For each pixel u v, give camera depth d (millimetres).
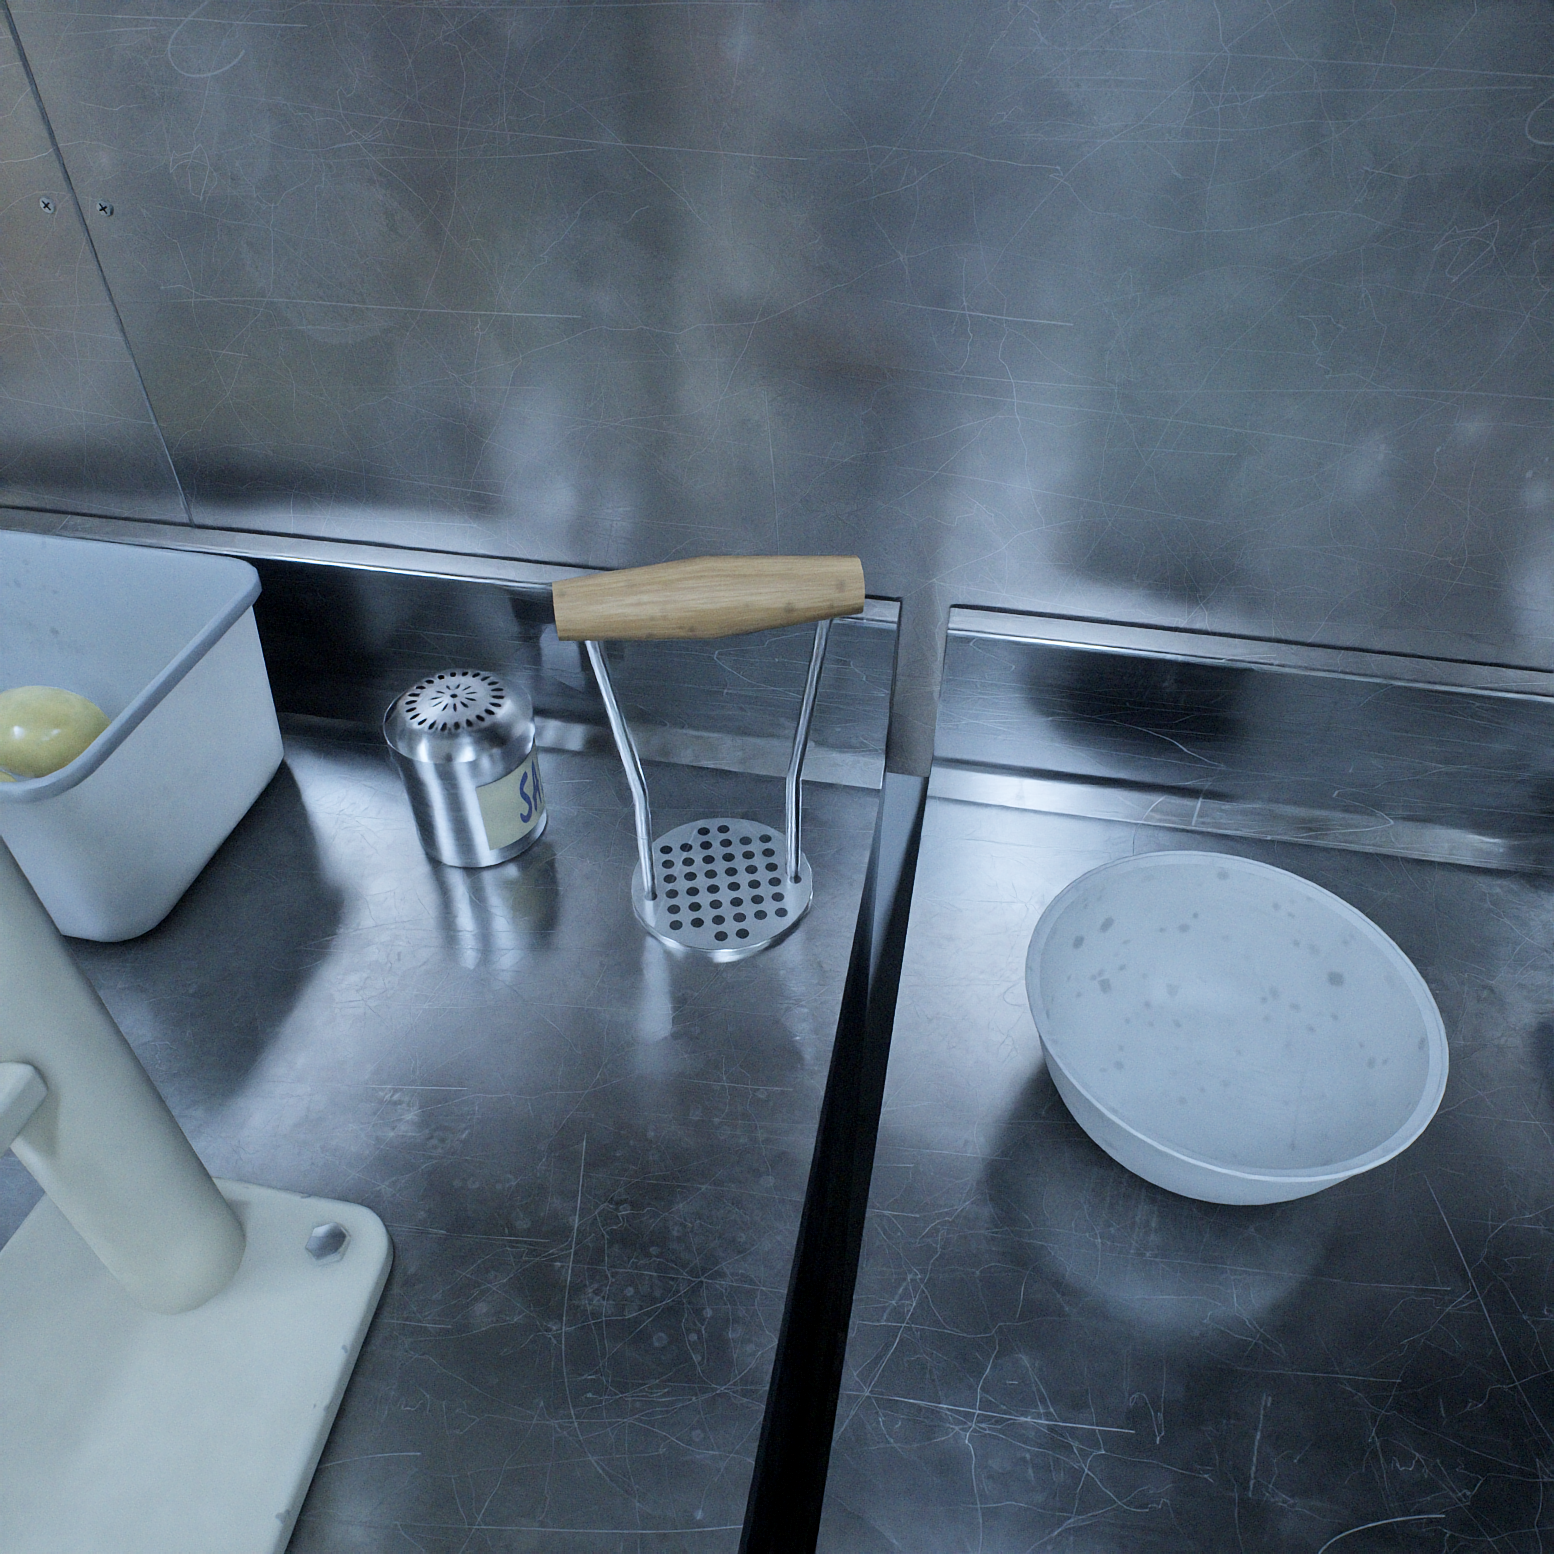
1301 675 575
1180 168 461
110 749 507
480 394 582
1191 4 426
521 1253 462
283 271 559
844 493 582
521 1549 388
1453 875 610
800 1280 520
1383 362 494
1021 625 599
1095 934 533
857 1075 832
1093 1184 484
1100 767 635
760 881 601
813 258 510
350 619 666
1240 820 631
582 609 470
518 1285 453
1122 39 437
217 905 595
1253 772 619
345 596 656
